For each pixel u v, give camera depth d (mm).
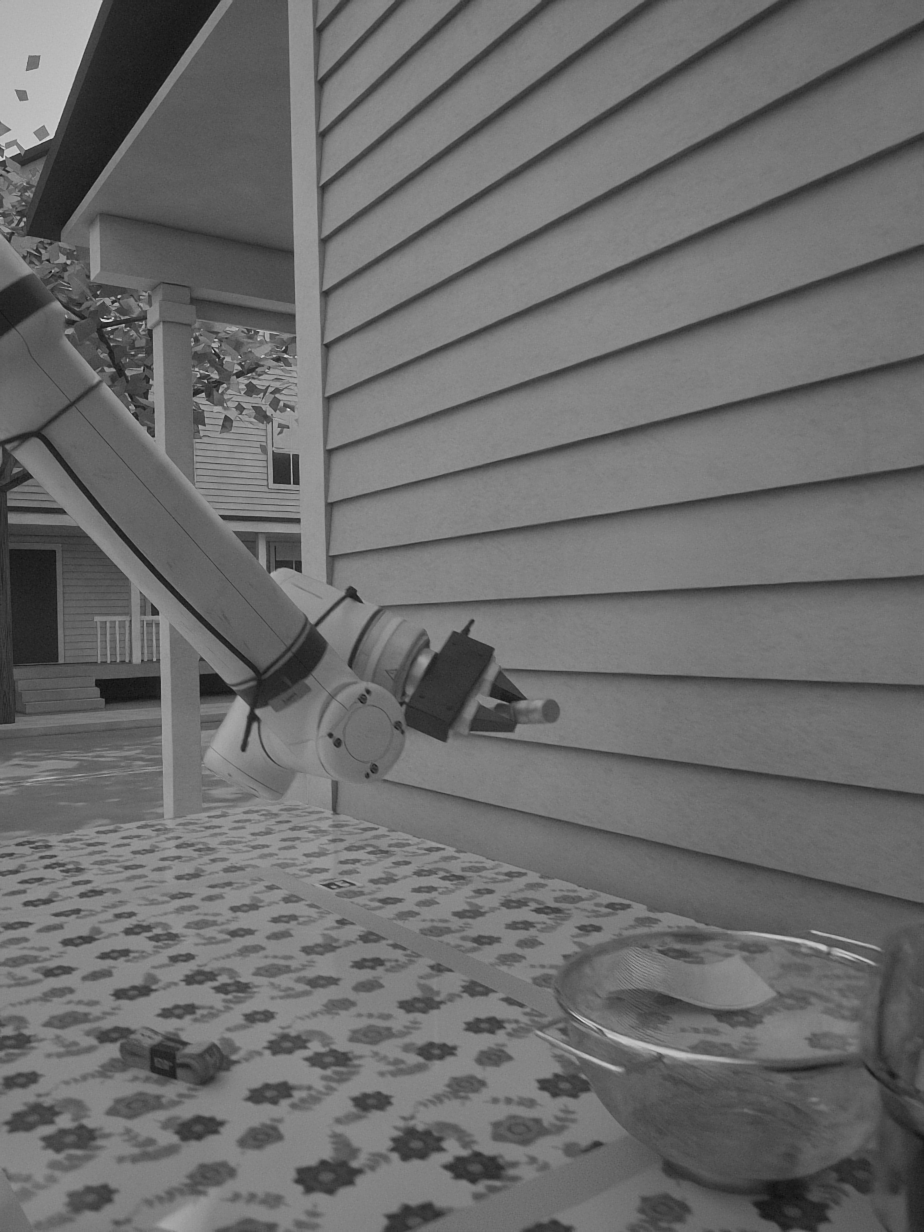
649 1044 571
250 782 1050
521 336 1503
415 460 1750
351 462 1952
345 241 1959
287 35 2440
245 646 899
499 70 1536
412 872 1429
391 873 1426
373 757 957
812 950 739
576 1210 602
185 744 3591
